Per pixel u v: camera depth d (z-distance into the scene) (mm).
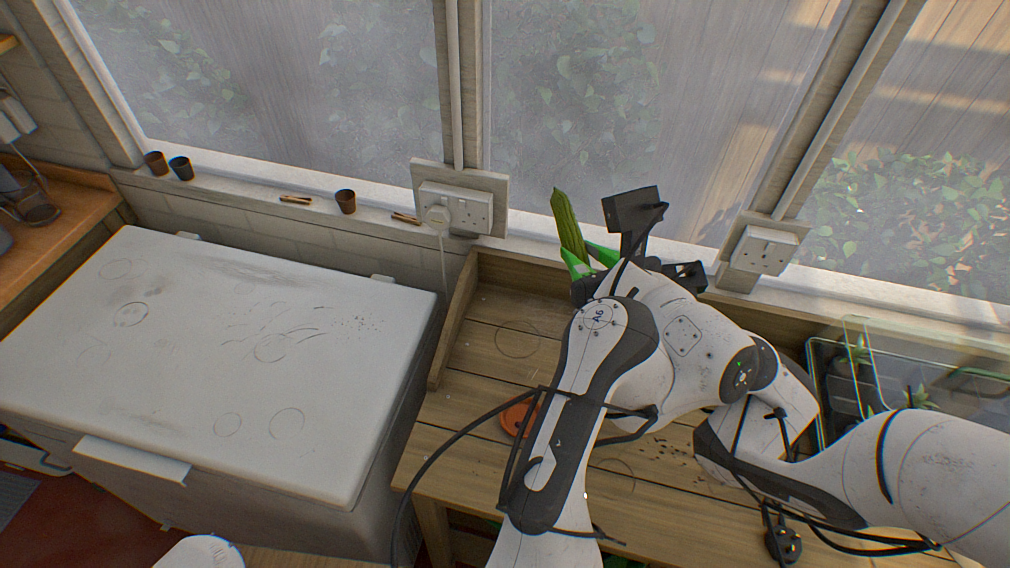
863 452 507
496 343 1103
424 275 1296
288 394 1026
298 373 1056
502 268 1155
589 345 540
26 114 1216
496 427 983
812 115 795
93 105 1169
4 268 1170
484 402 1016
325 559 978
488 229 1075
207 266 1230
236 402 1012
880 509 496
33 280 1185
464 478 921
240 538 1455
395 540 514
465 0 798
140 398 1012
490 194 1039
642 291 658
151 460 953
